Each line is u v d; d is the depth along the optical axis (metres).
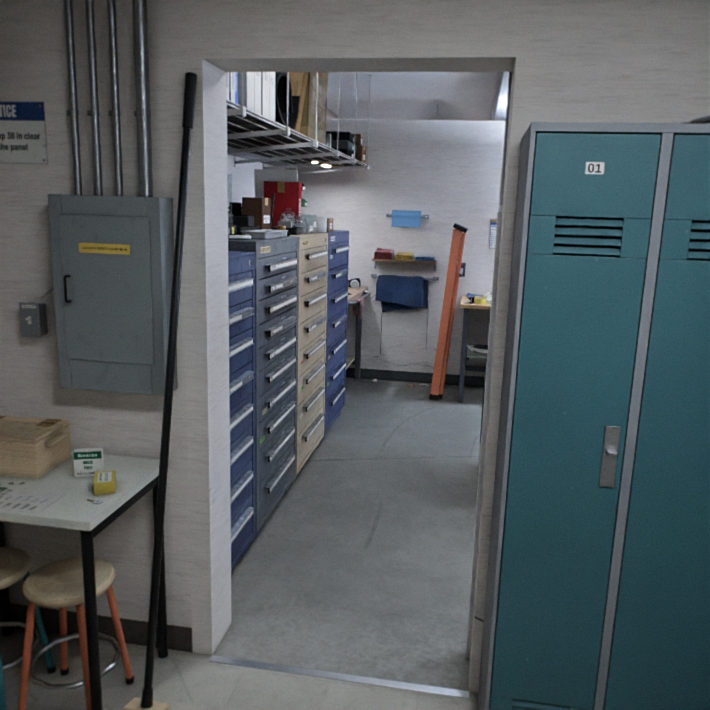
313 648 2.502
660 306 1.587
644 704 1.795
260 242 3.012
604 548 1.728
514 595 1.795
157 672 2.347
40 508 1.904
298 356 3.827
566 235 1.671
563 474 1.707
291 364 3.581
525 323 1.647
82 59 2.088
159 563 2.036
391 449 4.631
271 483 3.374
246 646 2.502
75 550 2.456
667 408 1.631
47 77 2.118
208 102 2.092
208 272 2.180
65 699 2.206
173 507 2.351
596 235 1.579
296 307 3.712
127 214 2.064
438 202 6.127
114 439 2.337
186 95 2.010
